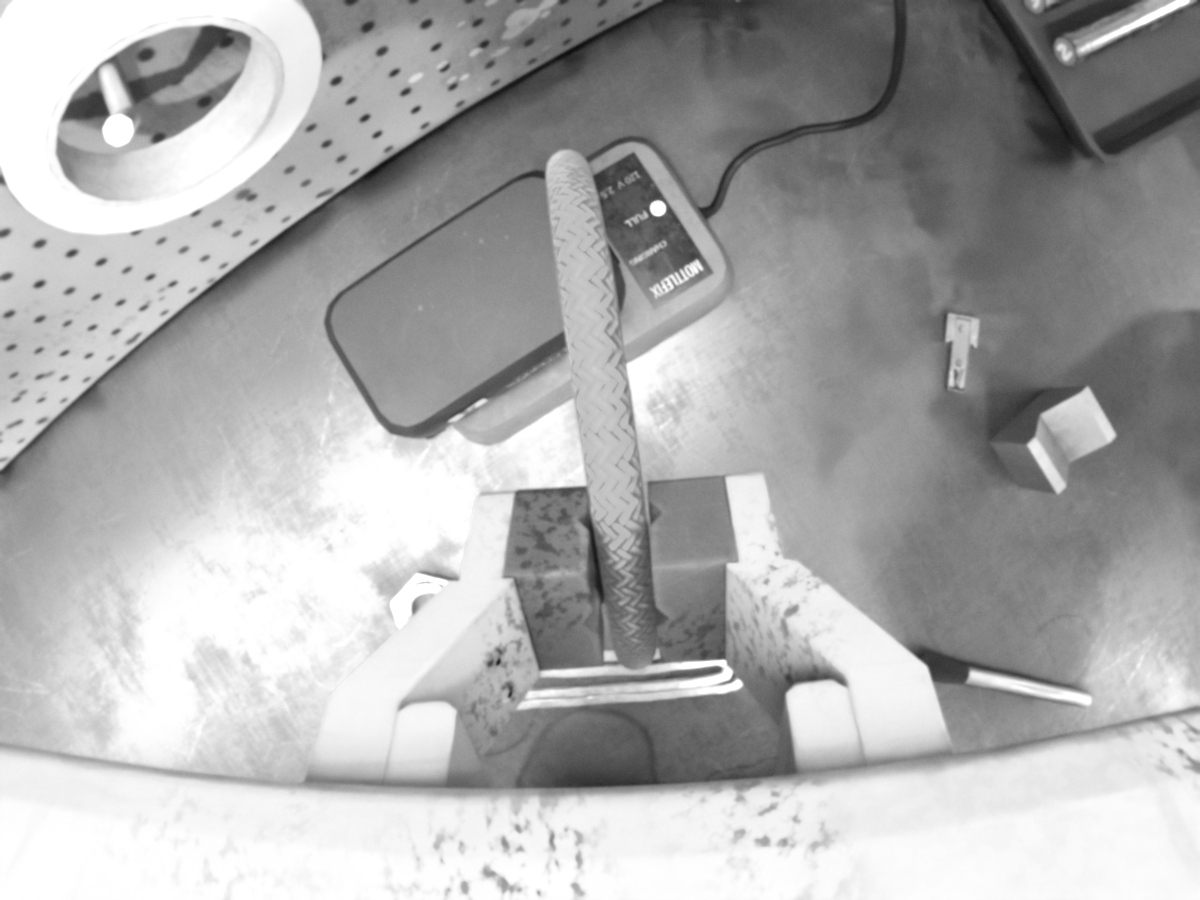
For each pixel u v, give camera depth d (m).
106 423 0.475
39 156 0.177
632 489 0.087
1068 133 0.459
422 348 0.339
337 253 0.469
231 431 0.475
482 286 0.337
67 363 0.402
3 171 0.179
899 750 0.059
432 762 0.064
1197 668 0.483
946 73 0.461
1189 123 0.432
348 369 0.344
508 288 0.337
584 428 0.086
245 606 0.481
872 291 0.470
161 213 0.240
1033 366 0.472
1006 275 0.469
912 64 0.461
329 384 0.474
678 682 0.477
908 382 0.473
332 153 0.396
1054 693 0.470
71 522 0.479
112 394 0.474
